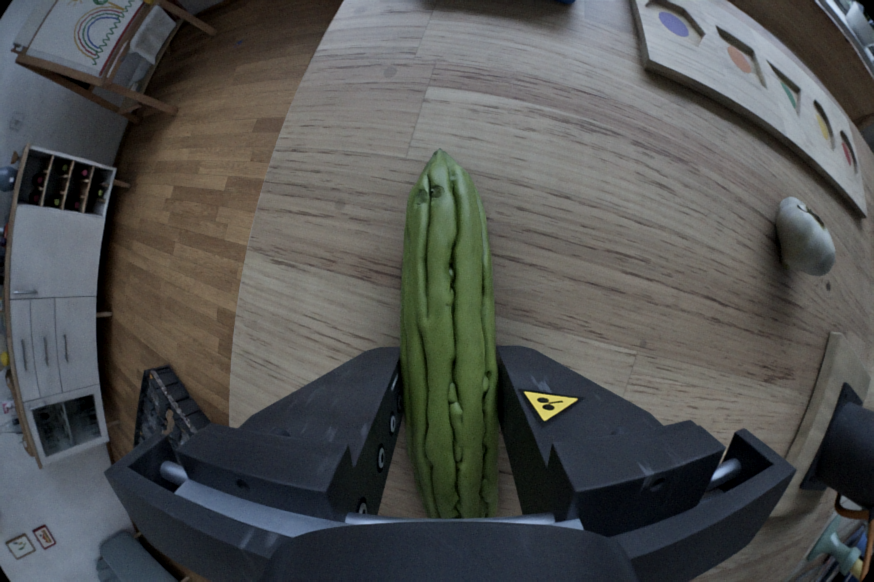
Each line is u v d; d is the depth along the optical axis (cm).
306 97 14.0
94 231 94.5
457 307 9.5
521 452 7.0
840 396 7.1
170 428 94.1
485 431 9.8
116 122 104.8
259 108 98.1
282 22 97.1
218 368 102.8
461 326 9.4
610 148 11.8
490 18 12.3
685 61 9.8
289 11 96.7
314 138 13.9
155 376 96.7
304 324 14.1
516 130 12.4
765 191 10.1
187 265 104.7
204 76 104.8
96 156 99.4
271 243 14.3
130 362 116.4
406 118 13.1
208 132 102.9
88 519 83.6
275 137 96.7
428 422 9.5
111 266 119.0
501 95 12.4
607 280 12.0
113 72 58.9
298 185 14.0
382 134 13.3
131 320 114.7
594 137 11.9
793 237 7.9
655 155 11.4
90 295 98.3
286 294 14.2
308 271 14.0
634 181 11.6
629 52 11.2
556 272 12.3
